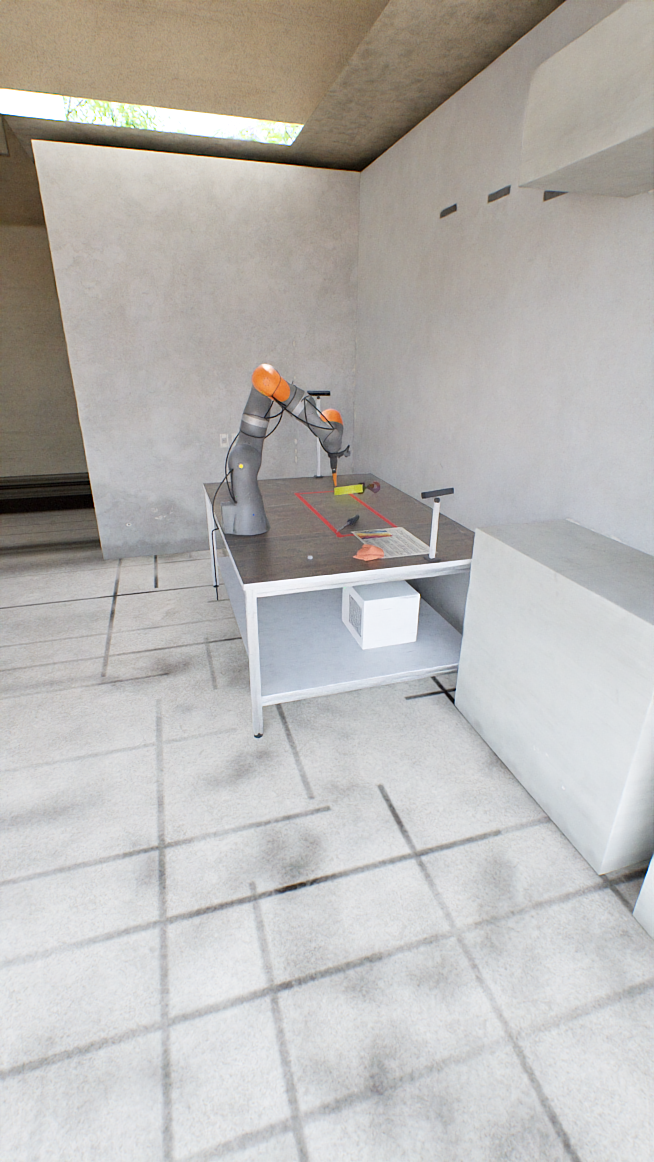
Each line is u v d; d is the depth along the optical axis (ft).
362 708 9.156
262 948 5.487
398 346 12.599
